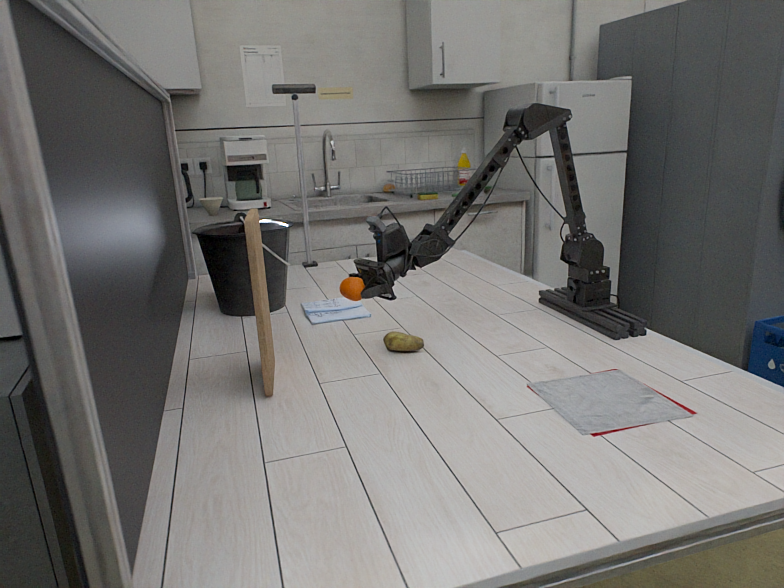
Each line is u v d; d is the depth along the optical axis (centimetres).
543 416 107.5
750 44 258.1
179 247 206.0
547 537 75.9
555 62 351.5
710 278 294.9
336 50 305.6
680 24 291.0
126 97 122.7
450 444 99.4
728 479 86.3
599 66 348.9
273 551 75.8
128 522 74.3
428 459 95.2
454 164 344.4
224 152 266.5
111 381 74.8
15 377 109.9
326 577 70.9
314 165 315.9
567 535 76.1
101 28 85.0
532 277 317.2
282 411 114.5
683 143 299.0
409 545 75.7
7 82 43.0
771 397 110.7
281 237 174.8
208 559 75.0
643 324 144.1
